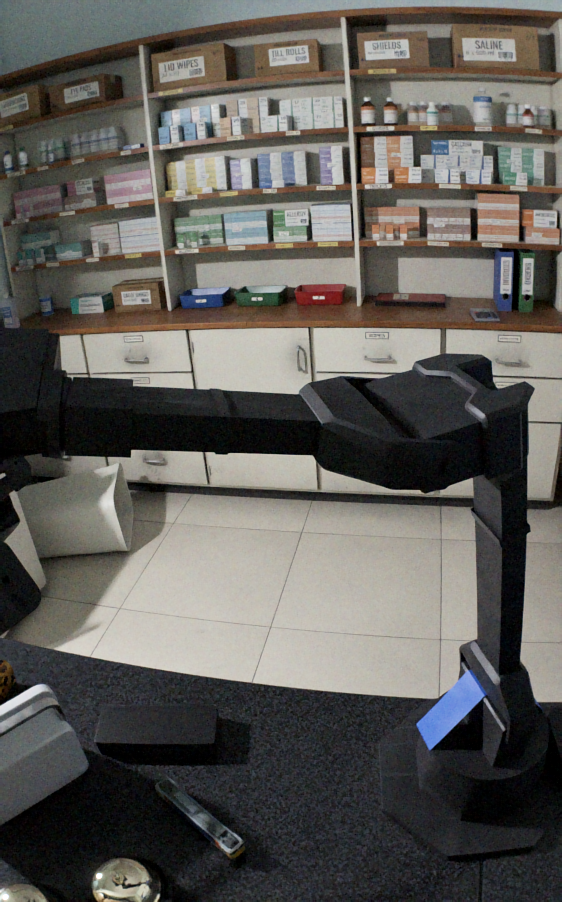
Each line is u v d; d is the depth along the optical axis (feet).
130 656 6.614
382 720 2.105
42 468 10.003
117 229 8.850
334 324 7.758
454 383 1.176
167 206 8.548
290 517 9.014
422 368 1.240
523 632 6.441
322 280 8.944
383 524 8.662
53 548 8.214
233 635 6.861
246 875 1.575
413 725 2.034
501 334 7.360
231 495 9.667
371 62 6.804
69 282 9.810
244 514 9.176
